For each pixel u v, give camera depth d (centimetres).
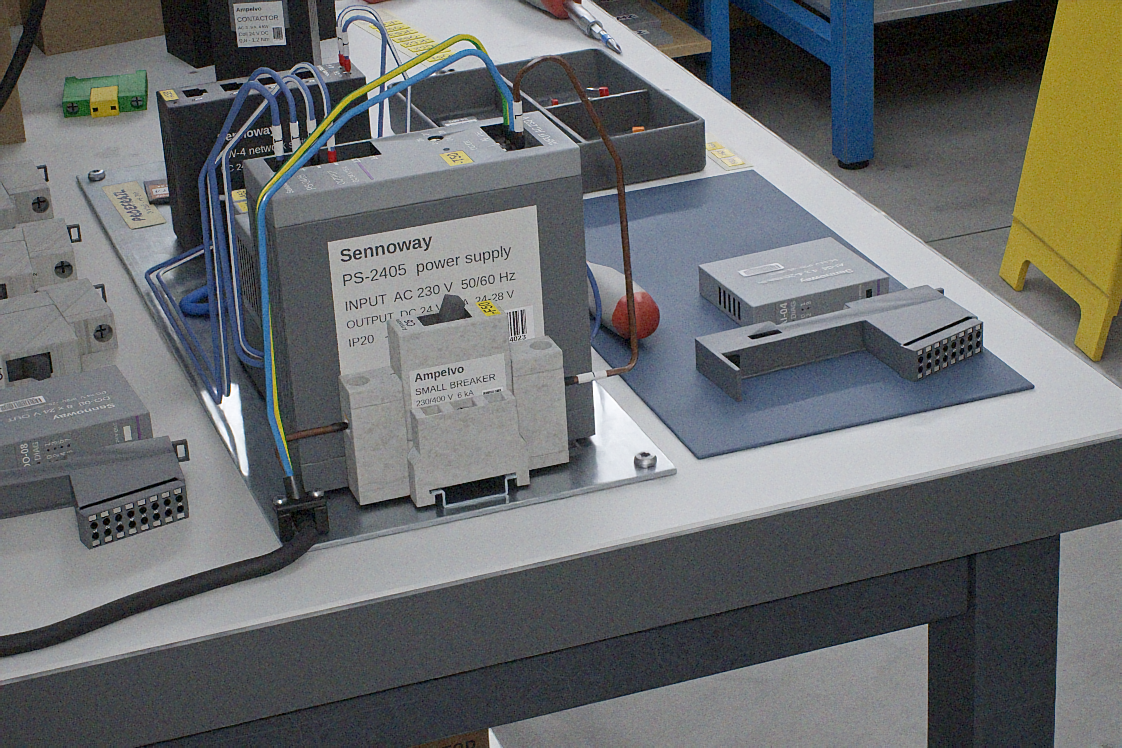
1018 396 108.6
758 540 100.8
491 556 98.3
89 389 110.9
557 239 102.2
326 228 98.7
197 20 155.7
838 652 263.8
